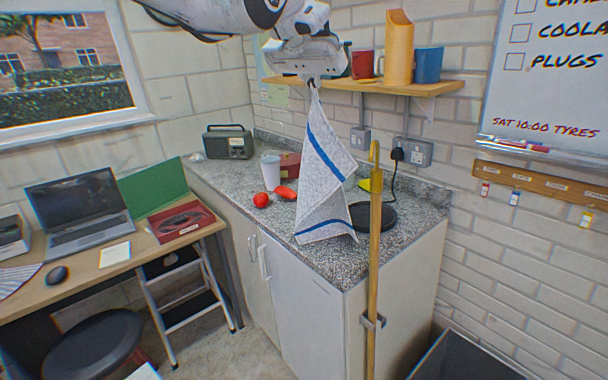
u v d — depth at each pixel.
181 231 1.285
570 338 0.894
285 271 1.069
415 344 1.260
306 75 0.695
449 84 0.830
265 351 1.573
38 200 1.320
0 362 0.249
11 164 1.319
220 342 1.641
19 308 0.982
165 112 1.650
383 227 0.935
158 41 1.528
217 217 1.418
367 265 0.814
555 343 0.931
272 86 1.694
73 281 1.083
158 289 1.941
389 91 0.867
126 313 1.230
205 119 1.802
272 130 1.871
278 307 1.262
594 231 0.763
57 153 1.409
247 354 1.565
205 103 1.773
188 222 1.391
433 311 1.296
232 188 1.325
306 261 0.877
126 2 1.400
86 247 1.255
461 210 1.035
